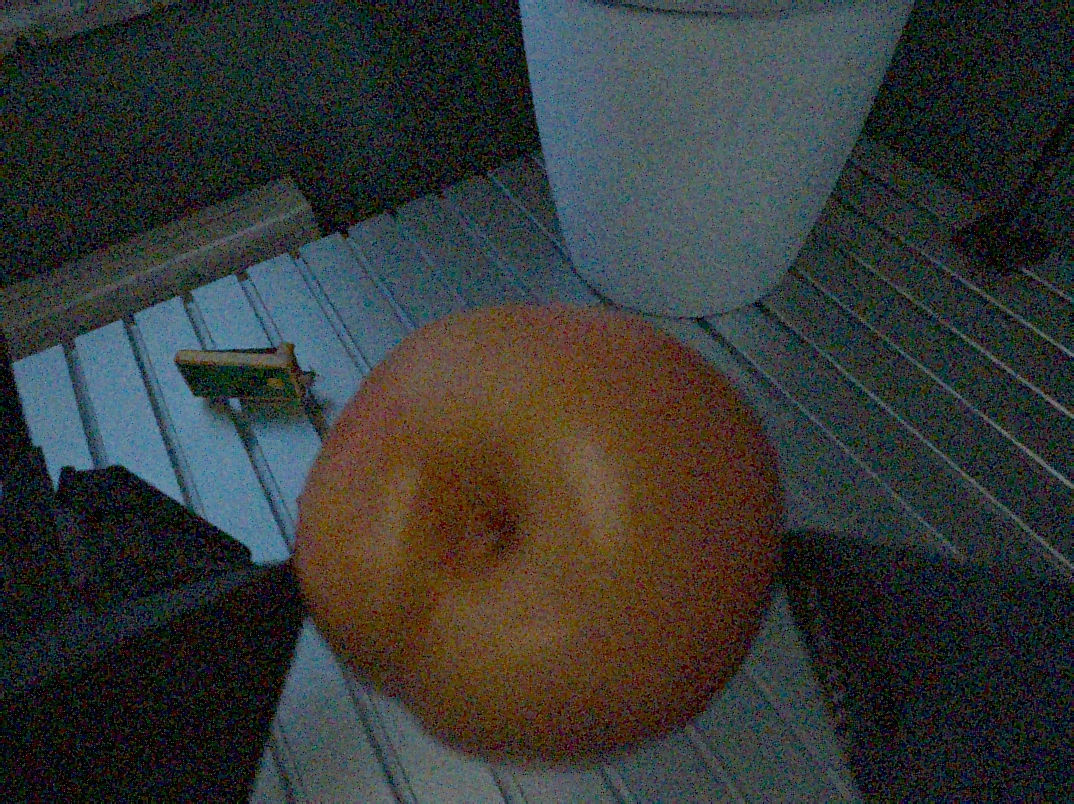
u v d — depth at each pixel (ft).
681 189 1.598
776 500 0.338
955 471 1.695
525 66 3.280
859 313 1.998
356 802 1.332
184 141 2.667
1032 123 3.259
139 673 0.239
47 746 0.196
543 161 2.509
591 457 0.285
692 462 0.296
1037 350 1.885
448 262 2.218
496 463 0.309
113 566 0.986
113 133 2.517
